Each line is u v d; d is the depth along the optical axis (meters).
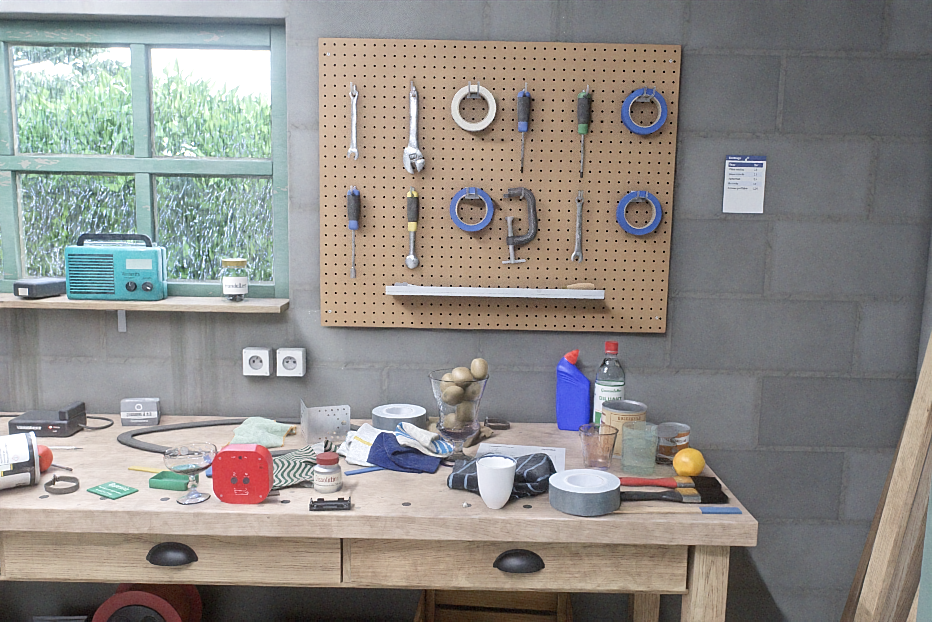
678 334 2.102
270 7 1.986
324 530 1.497
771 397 2.126
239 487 1.525
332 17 1.989
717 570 1.553
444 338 2.106
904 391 2.122
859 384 2.120
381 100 1.994
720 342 2.105
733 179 2.038
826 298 2.087
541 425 2.108
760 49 1.996
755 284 2.082
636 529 1.494
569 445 1.940
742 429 2.139
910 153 2.032
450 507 1.534
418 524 1.494
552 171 2.018
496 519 1.492
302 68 2.007
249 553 1.563
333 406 1.923
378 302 2.068
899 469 1.856
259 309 2.011
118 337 2.109
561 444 1.946
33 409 2.138
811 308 2.091
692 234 2.064
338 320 2.076
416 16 1.988
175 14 1.990
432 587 1.587
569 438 1.997
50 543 1.562
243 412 2.137
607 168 2.017
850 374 2.116
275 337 2.107
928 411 1.787
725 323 2.097
